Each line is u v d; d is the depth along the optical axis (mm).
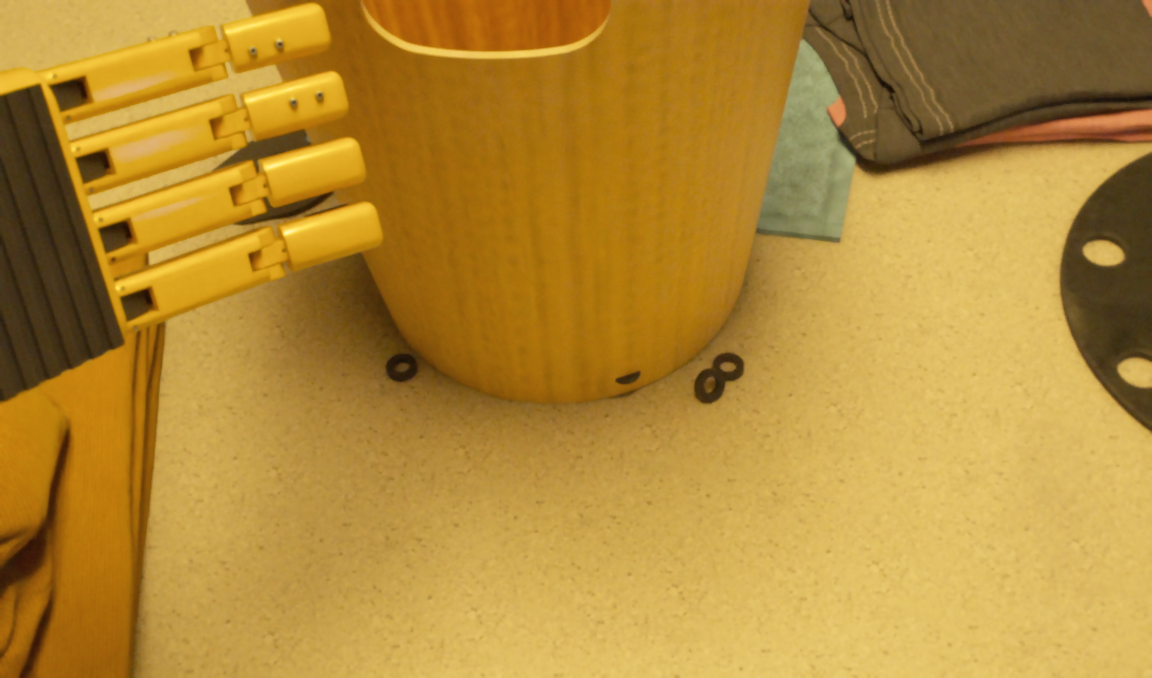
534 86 543
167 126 449
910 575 670
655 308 686
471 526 696
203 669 659
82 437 686
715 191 639
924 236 791
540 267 639
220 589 683
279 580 684
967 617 656
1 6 945
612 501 701
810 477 704
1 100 406
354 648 661
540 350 695
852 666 645
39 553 635
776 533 686
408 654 658
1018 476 698
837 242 792
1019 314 756
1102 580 664
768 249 791
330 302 784
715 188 637
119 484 669
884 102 835
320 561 689
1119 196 795
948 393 729
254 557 692
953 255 782
